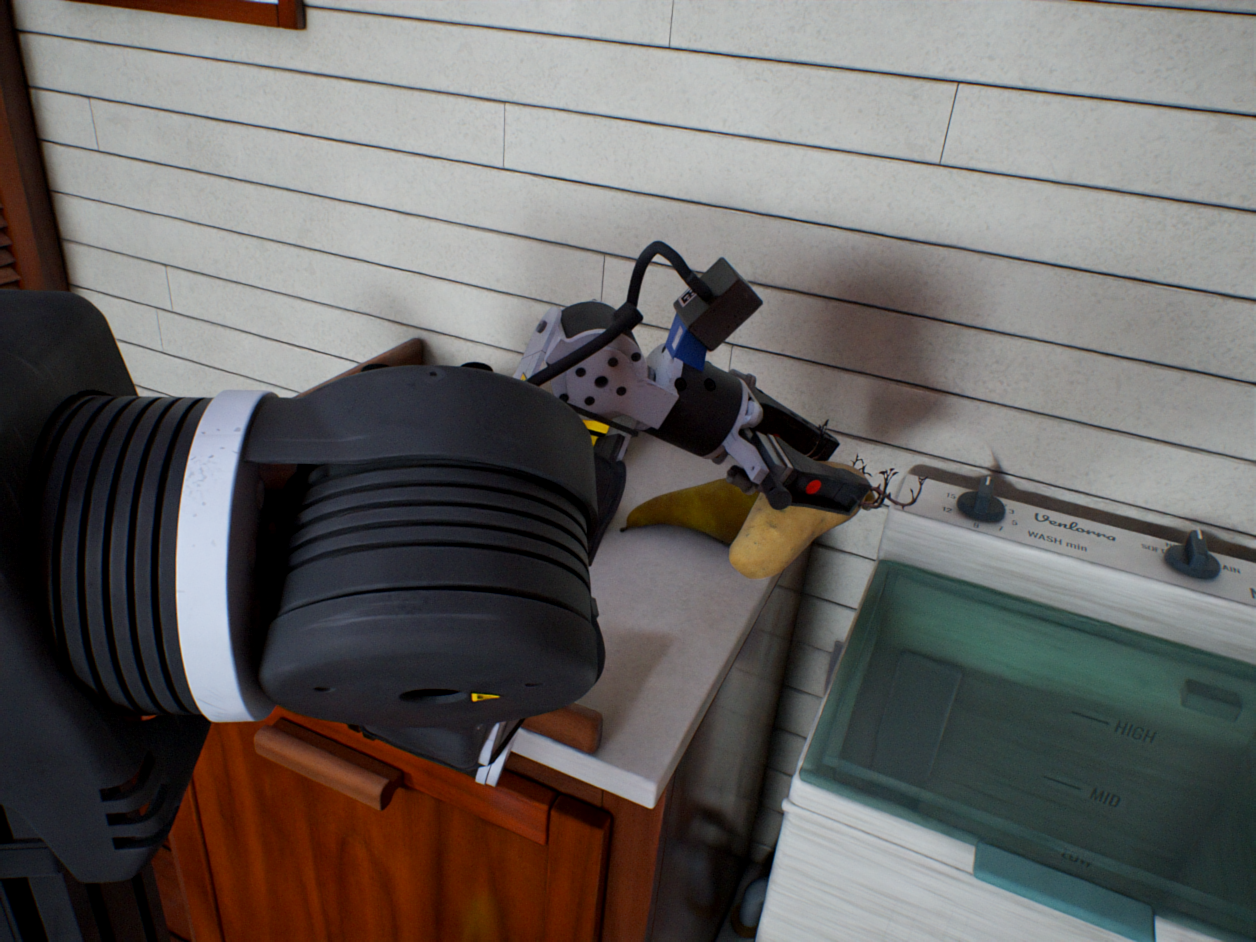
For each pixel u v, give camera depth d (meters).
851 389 0.951
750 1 0.842
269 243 1.199
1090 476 0.887
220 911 0.969
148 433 0.258
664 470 0.992
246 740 0.811
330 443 0.263
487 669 0.257
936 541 0.842
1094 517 0.901
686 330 0.542
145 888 0.387
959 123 0.811
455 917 0.787
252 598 0.270
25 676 0.240
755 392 0.640
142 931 0.384
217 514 0.245
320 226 1.153
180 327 1.333
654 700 0.679
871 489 0.638
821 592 1.065
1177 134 0.749
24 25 1.222
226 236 1.225
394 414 0.265
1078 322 0.836
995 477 0.926
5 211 1.262
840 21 0.818
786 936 0.701
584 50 0.924
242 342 1.293
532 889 0.725
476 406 0.270
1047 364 0.862
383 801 0.705
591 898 0.690
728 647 0.739
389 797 0.713
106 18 1.160
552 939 0.732
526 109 0.975
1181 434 0.838
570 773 0.640
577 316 0.542
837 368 0.952
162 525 0.245
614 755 0.629
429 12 0.976
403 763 0.720
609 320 0.537
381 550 0.250
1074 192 0.796
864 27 0.812
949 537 0.835
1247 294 0.774
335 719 0.300
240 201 1.190
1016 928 0.607
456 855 0.749
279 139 1.124
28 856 0.301
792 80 0.854
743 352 0.984
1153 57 0.735
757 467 0.539
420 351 1.154
